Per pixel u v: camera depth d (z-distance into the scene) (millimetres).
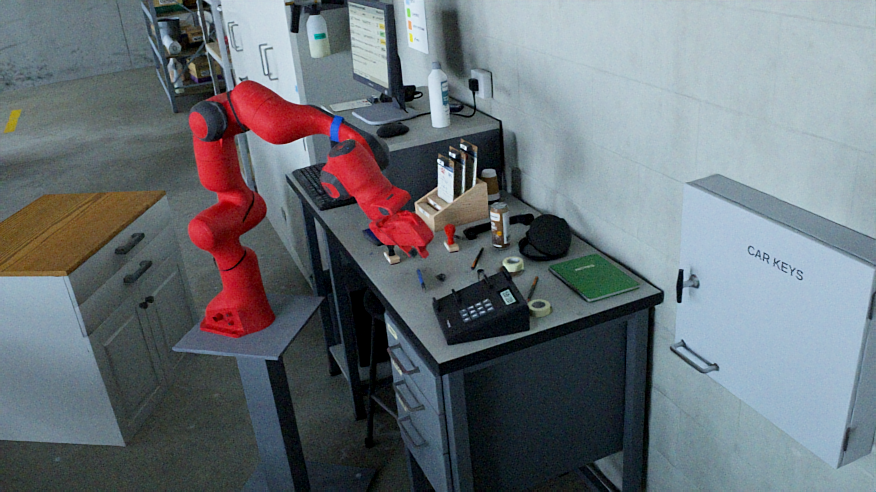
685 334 1724
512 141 2497
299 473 2533
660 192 1836
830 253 1282
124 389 2989
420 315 1910
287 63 3226
